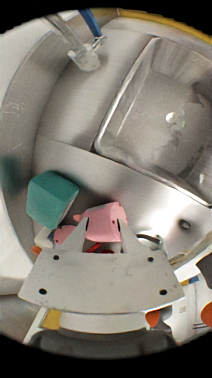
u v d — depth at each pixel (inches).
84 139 7.59
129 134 12.91
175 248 11.04
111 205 7.59
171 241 10.50
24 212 11.49
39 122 7.40
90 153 7.99
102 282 2.30
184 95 8.29
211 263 9.18
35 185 6.85
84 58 3.08
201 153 11.38
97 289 2.02
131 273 2.64
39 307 10.05
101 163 8.17
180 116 10.05
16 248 12.39
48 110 6.89
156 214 9.18
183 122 10.31
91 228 7.18
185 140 11.37
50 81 4.94
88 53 2.65
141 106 10.81
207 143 10.41
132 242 4.88
